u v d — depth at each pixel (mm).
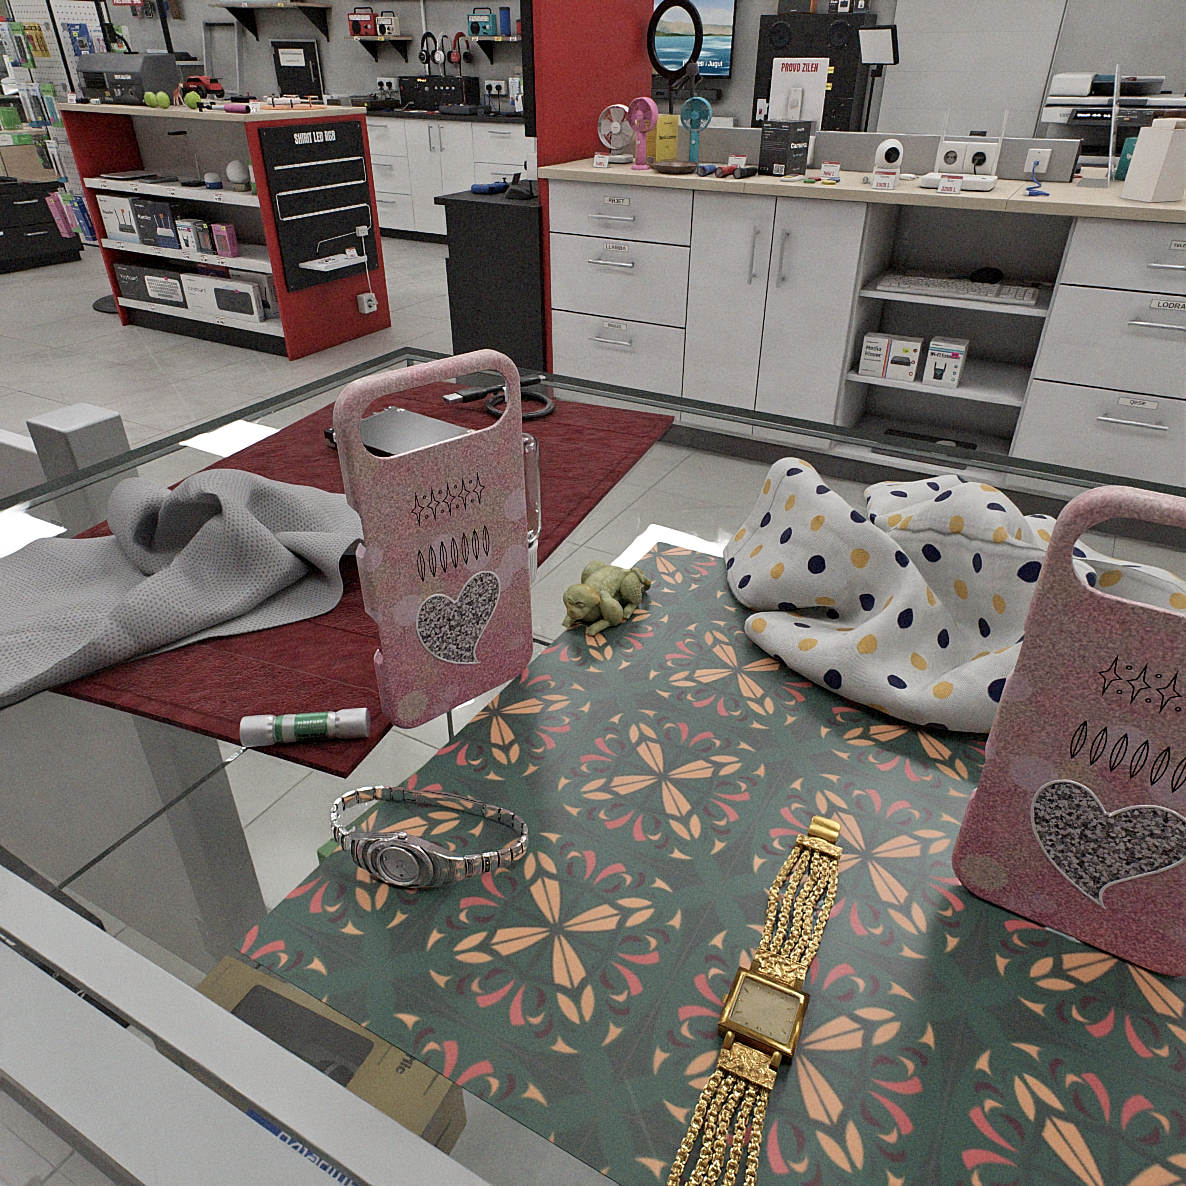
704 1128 251
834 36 4924
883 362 2735
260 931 306
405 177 6357
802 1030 276
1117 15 4499
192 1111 264
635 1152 245
